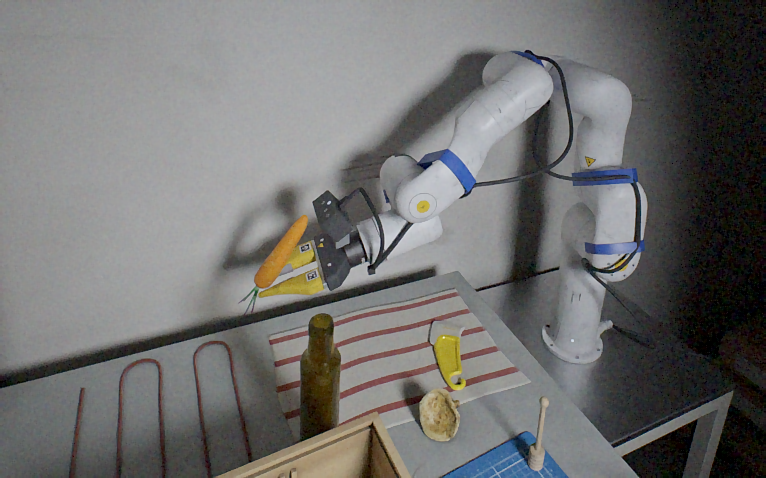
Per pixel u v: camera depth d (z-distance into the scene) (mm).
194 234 944
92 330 911
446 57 1077
